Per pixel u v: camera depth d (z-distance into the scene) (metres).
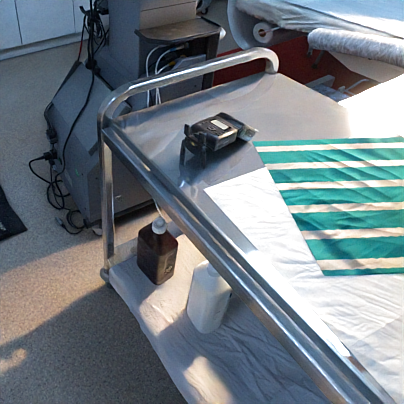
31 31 2.533
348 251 0.564
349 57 1.517
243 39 1.940
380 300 0.503
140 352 1.068
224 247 0.567
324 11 1.499
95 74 1.334
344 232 0.592
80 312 1.163
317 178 0.689
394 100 1.040
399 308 0.492
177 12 1.143
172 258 0.987
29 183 1.619
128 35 1.184
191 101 0.910
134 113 0.870
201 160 0.707
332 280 0.528
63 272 1.274
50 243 1.369
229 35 2.898
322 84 2.104
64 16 2.603
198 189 0.673
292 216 0.619
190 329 0.931
